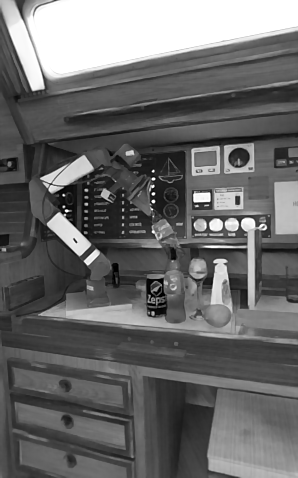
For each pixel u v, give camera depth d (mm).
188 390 1280
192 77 816
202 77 810
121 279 1305
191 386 1281
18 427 864
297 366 611
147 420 783
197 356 696
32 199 892
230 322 789
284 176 1040
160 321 816
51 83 924
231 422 881
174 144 1190
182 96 819
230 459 750
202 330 745
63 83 910
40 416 844
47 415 835
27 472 868
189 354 702
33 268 1029
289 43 717
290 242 1025
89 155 924
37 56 880
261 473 725
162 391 926
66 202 1221
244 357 642
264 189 1059
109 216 1243
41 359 841
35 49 869
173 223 1156
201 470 1100
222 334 658
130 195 935
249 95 759
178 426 1140
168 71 811
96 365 785
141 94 877
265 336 695
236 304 934
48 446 835
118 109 866
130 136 1036
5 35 796
